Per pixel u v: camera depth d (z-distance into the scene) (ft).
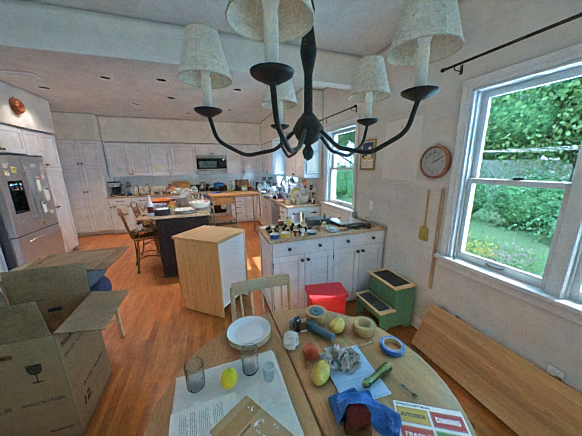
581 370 4.053
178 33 6.368
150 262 12.839
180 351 6.607
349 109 9.939
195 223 11.054
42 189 11.157
